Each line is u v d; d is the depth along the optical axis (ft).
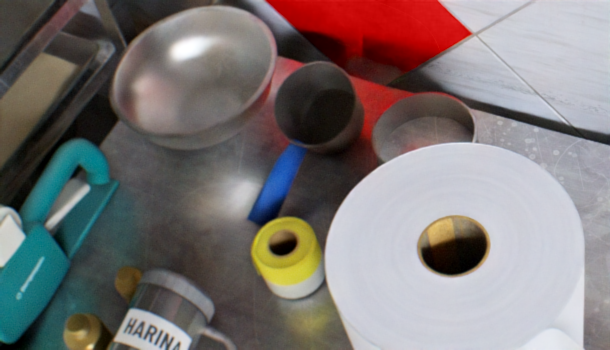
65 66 3.365
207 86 3.184
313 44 3.364
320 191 2.896
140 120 2.962
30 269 2.479
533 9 2.844
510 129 3.066
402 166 2.207
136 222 2.803
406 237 2.071
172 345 2.326
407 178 2.183
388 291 1.976
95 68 3.379
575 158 2.984
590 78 2.980
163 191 2.888
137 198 2.867
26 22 3.048
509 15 2.903
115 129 3.065
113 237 2.762
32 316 2.510
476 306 1.953
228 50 3.199
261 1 3.284
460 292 1.976
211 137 2.830
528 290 1.980
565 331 2.037
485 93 3.217
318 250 2.600
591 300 2.636
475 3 2.912
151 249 2.736
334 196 2.883
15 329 2.437
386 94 3.173
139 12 3.630
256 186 2.907
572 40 2.883
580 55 2.919
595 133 3.170
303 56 3.435
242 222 2.812
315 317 2.592
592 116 3.111
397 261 2.028
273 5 3.276
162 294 2.378
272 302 2.622
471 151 2.237
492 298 1.966
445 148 2.243
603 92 3.007
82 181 2.754
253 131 3.062
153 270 2.434
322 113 3.030
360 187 2.165
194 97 3.153
